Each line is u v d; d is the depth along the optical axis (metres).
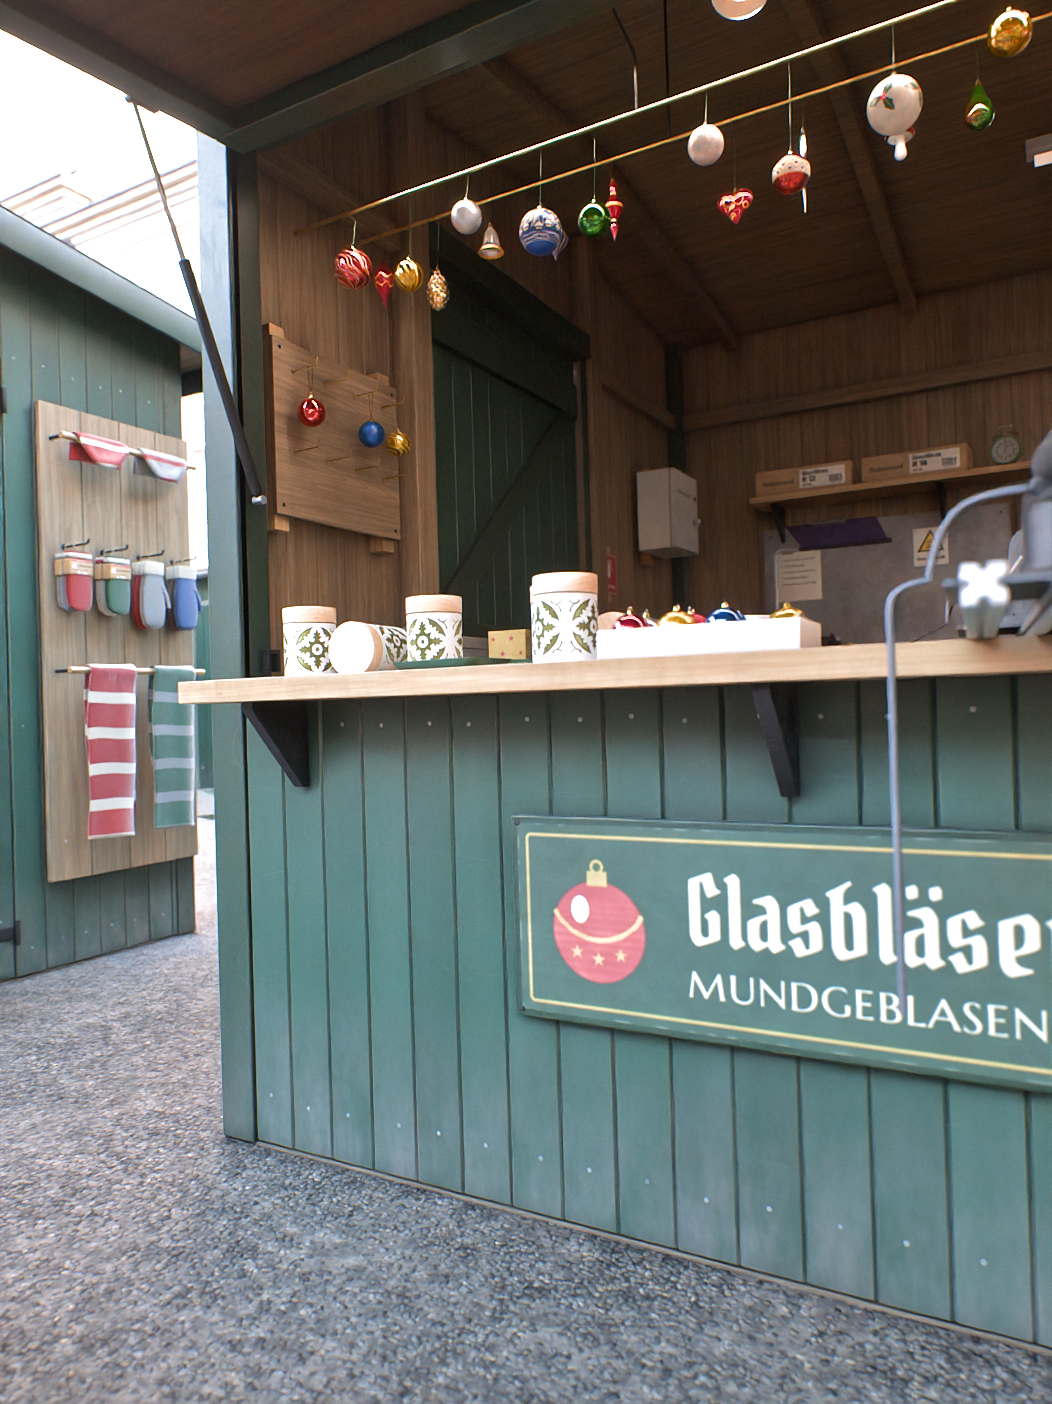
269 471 2.004
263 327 2.009
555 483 3.196
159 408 3.668
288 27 1.536
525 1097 1.581
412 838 1.688
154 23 1.500
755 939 1.371
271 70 1.649
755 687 1.247
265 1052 1.862
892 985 1.282
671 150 2.897
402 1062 1.703
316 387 2.100
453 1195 1.654
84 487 3.334
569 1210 1.543
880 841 1.288
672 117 2.733
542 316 3.005
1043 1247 1.216
